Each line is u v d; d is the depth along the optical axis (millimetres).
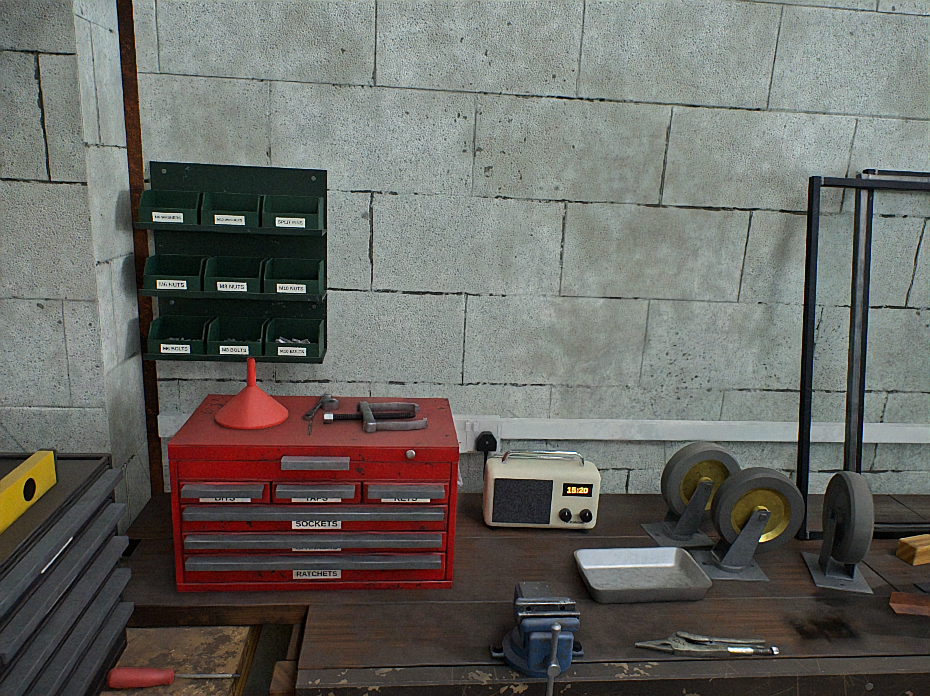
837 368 1779
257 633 1434
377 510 1275
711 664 1176
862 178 1608
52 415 1406
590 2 1500
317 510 1264
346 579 1321
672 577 1420
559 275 1649
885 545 1600
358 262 1597
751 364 1753
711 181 1625
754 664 1181
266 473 1253
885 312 1751
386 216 1577
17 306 1346
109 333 1420
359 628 1221
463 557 1463
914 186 1600
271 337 1570
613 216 1625
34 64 1242
